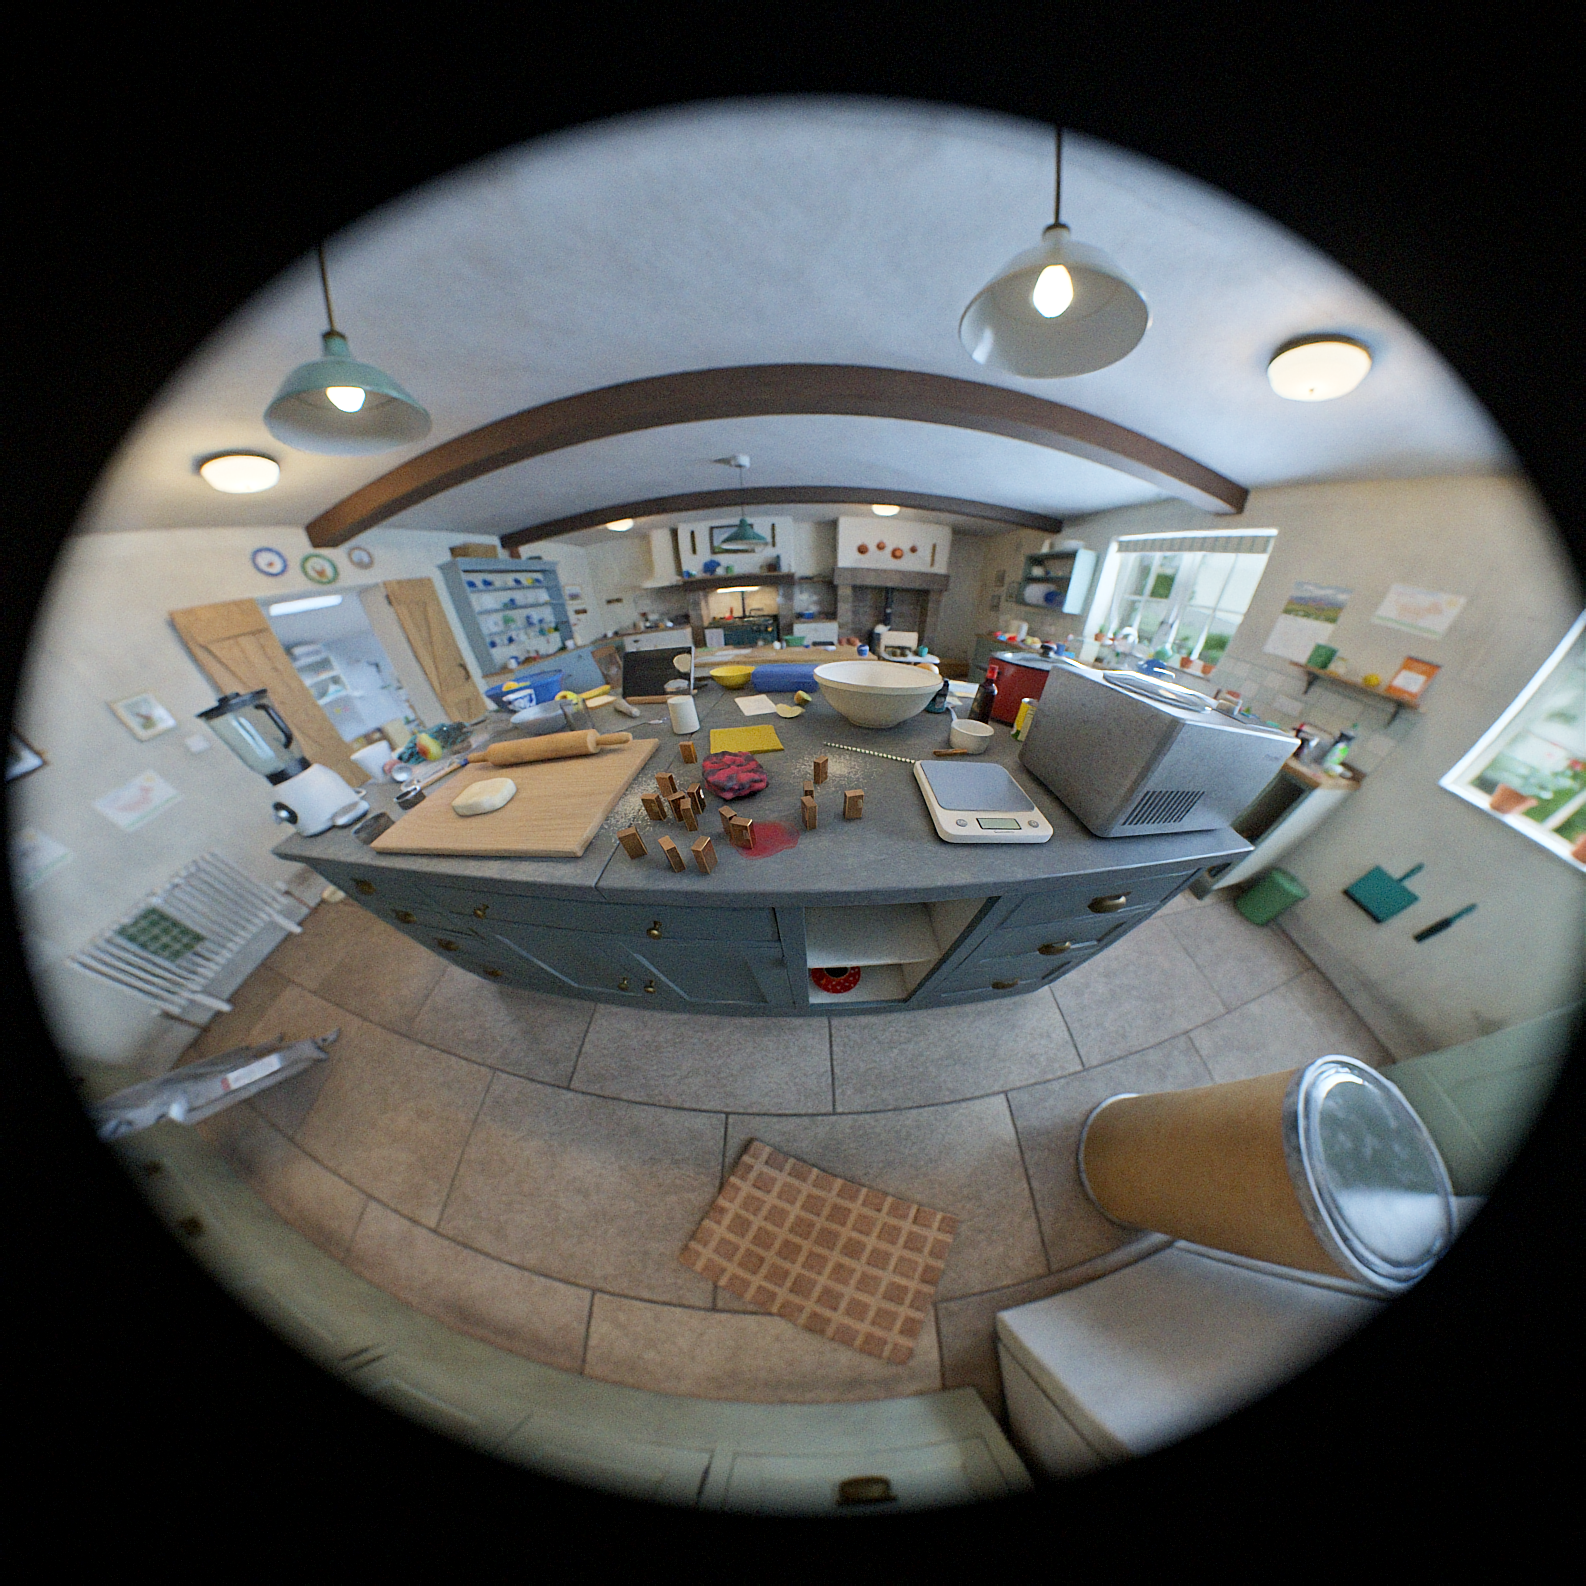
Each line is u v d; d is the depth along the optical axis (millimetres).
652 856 388
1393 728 479
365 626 2411
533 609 2867
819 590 4182
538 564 2532
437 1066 621
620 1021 894
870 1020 939
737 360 635
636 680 902
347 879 432
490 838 378
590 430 813
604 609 4135
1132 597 1951
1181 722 262
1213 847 374
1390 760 507
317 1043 469
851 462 1671
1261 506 713
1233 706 315
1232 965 878
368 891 431
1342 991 587
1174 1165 283
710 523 3193
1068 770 449
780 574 3653
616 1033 857
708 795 500
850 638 2847
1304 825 817
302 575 730
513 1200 379
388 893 458
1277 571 793
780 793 504
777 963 572
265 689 252
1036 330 206
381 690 2930
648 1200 461
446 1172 377
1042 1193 445
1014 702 713
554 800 458
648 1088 724
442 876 343
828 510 2951
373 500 697
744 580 3721
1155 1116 412
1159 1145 342
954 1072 775
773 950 527
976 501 2198
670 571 3666
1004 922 497
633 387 681
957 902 602
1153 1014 808
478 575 2039
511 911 461
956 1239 387
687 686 644
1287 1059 503
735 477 1904
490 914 477
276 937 748
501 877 343
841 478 1990
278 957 697
